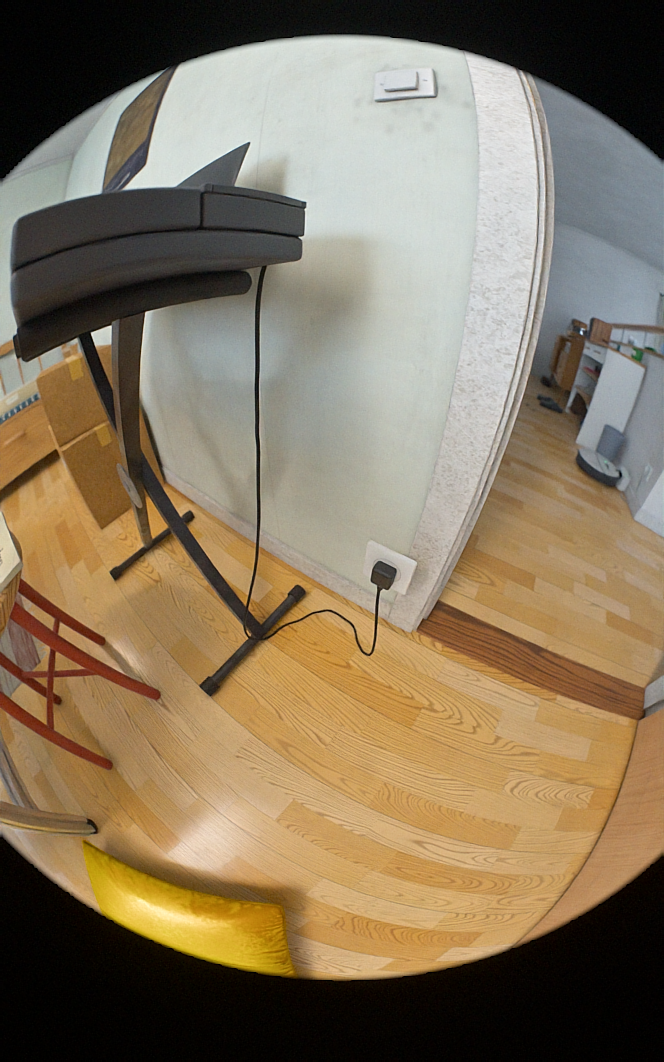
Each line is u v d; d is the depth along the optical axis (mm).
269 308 406
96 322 166
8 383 938
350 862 257
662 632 555
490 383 293
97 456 775
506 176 124
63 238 59
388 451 447
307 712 525
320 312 369
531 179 111
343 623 699
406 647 650
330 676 592
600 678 507
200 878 168
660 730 243
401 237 247
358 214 247
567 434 1767
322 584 782
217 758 419
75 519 906
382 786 399
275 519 754
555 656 590
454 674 591
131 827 220
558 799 289
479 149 110
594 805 228
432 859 248
